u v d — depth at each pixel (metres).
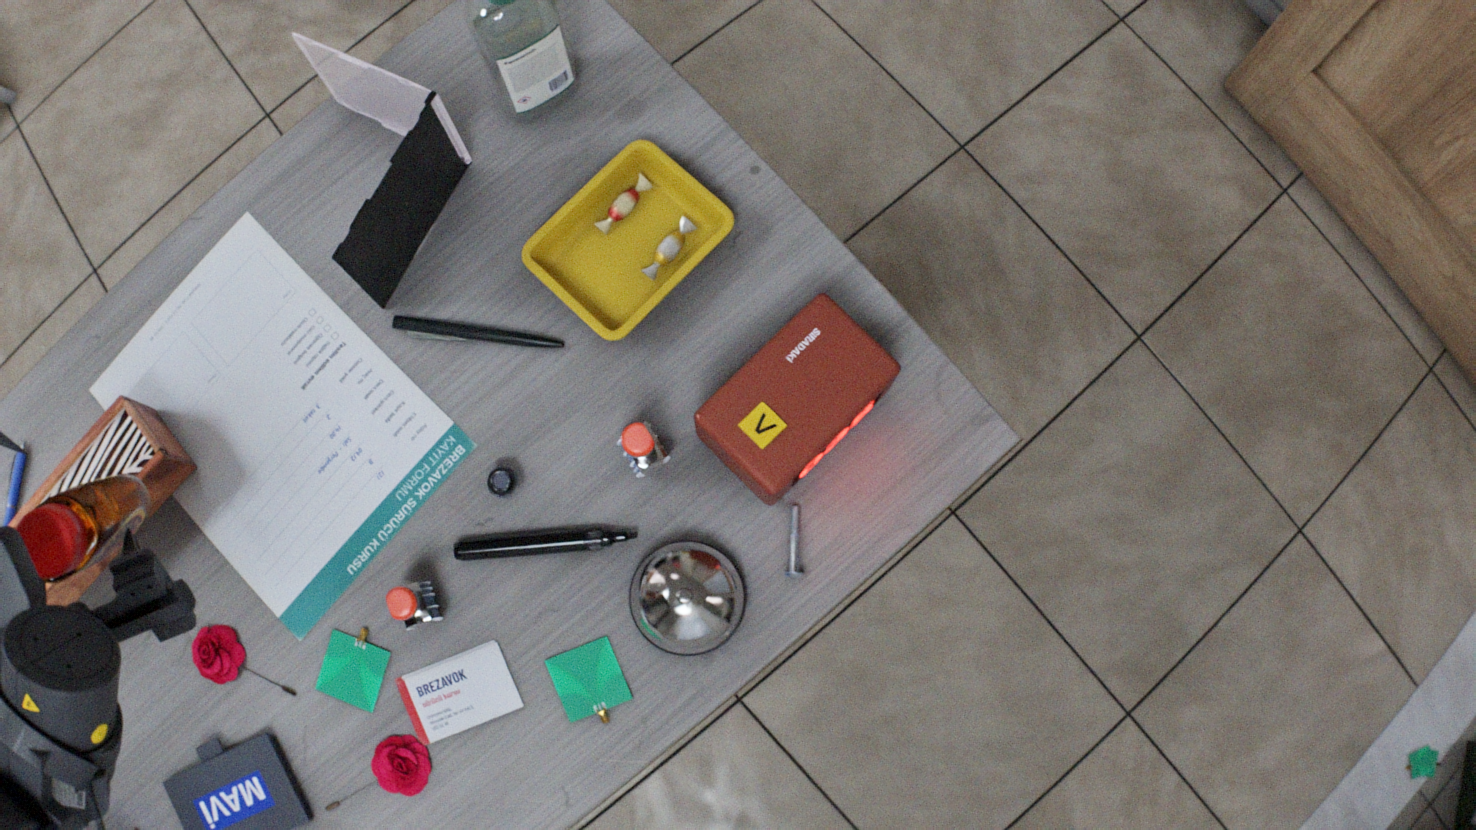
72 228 1.890
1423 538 1.783
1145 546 1.782
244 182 0.892
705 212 0.874
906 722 1.726
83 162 1.916
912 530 0.837
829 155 1.914
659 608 0.780
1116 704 1.730
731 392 0.780
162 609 0.552
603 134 0.899
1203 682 1.736
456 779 0.797
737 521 0.838
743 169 0.894
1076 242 1.886
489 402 0.855
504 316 0.868
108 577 0.823
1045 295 1.867
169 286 0.873
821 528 0.837
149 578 0.547
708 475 0.845
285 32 1.967
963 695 1.734
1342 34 1.571
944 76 1.948
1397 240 1.790
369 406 0.853
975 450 0.849
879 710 1.730
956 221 1.891
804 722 1.725
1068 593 1.767
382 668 0.810
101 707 0.440
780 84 1.941
